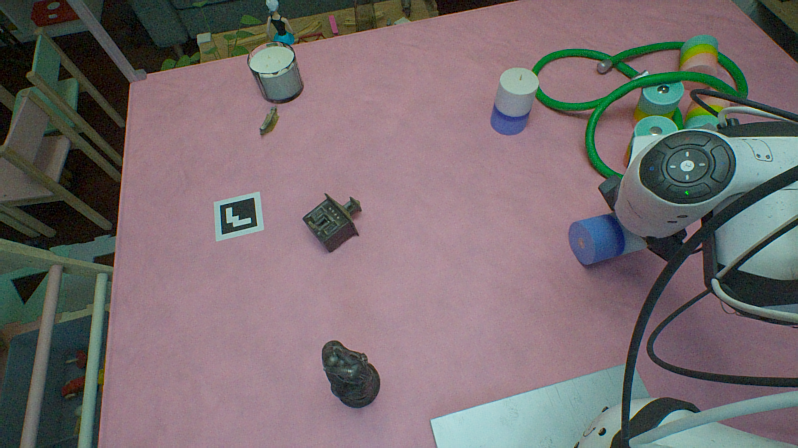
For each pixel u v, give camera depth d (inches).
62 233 68.66
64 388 54.87
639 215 17.28
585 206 30.55
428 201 31.26
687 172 14.51
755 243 13.41
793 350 25.18
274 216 31.13
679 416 10.04
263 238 30.26
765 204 14.63
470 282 28.04
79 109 82.37
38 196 58.55
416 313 27.15
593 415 23.28
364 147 33.99
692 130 14.77
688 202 14.46
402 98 36.49
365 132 34.76
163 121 36.23
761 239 13.14
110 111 76.00
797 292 13.06
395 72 38.10
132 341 26.96
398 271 28.62
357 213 30.99
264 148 34.34
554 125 34.37
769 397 6.62
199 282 28.78
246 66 39.24
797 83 35.61
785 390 24.13
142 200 32.28
